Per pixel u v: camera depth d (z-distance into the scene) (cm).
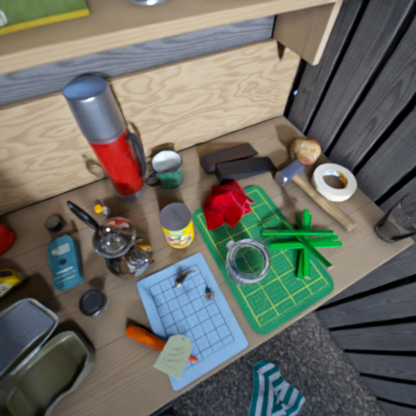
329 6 46.7
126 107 57.6
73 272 53.8
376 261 58.6
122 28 29.8
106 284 54.9
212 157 71.6
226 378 115.8
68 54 28.7
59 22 30.7
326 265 50.4
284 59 69.1
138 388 44.5
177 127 70.3
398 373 89.9
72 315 51.2
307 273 55.0
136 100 57.4
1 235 56.2
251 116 82.1
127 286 54.8
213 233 62.2
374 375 108.3
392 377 98.1
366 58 56.9
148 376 45.5
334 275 56.7
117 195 68.6
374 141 63.5
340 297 105.4
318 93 73.6
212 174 73.2
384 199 75.2
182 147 78.0
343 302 107.9
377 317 88.7
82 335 49.2
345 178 70.5
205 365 46.4
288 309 52.2
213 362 46.7
